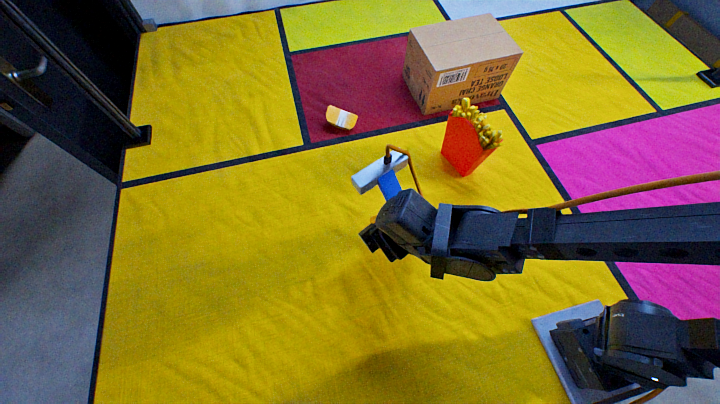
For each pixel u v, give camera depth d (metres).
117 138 0.999
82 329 1.363
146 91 0.812
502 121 0.758
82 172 1.761
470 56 0.664
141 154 0.714
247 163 0.701
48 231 1.588
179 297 0.560
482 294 0.560
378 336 0.527
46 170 1.769
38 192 1.699
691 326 0.325
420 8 0.987
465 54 0.667
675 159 0.702
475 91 0.742
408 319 0.540
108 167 0.911
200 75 0.841
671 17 1.412
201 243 0.609
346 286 0.568
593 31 0.927
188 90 0.813
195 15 0.952
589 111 0.773
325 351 0.517
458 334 0.529
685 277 0.574
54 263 1.507
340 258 0.593
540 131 0.743
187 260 0.593
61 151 1.833
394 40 0.910
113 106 0.648
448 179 0.678
